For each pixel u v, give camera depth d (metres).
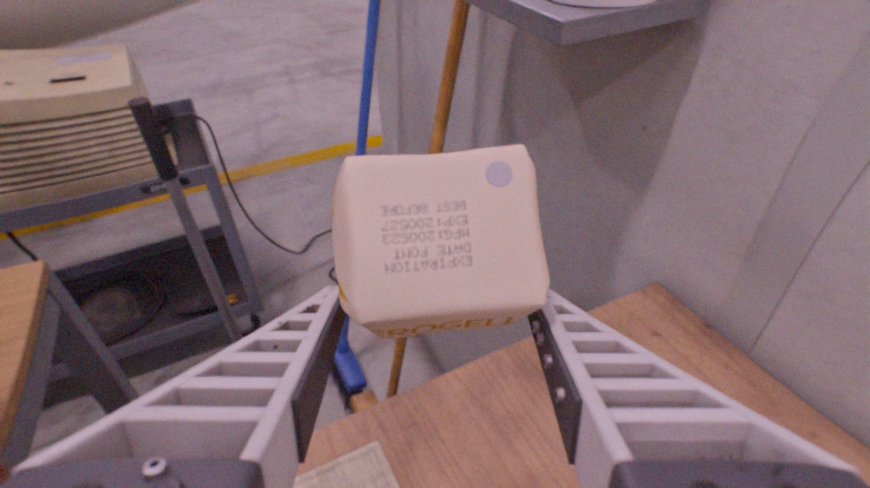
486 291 0.100
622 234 0.656
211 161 1.296
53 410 1.521
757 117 0.451
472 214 0.101
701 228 0.542
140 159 1.272
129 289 1.701
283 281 1.922
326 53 3.790
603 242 0.695
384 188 0.100
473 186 0.102
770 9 0.417
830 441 0.467
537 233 0.102
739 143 0.473
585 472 0.084
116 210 2.299
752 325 0.521
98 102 1.157
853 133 0.392
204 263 0.944
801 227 0.445
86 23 1.579
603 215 0.678
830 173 0.412
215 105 3.134
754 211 0.481
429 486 0.440
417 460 0.458
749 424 0.079
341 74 3.472
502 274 0.100
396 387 1.185
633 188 0.613
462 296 0.099
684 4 0.430
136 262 1.806
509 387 0.514
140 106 0.745
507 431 0.478
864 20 0.374
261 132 2.848
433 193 0.101
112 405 0.785
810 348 0.475
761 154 0.458
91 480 0.067
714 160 0.503
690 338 0.557
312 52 3.812
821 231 0.433
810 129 0.415
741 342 0.539
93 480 0.067
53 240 2.141
